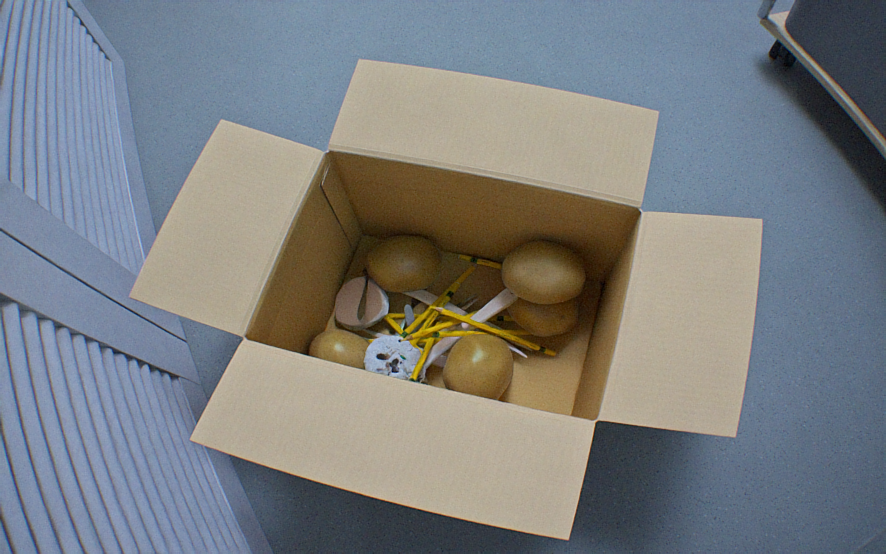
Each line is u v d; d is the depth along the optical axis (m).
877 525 0.645
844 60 0.761
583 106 0.599
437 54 0.973
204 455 0.649
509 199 0.636
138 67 1.013
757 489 0.685
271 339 0.616
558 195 0.600
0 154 0.451
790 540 0.653
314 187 0.623
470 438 0.491
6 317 0.384
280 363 0.530
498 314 0.791
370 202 0.730
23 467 0.318
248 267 0.568
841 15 0.711
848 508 0.661
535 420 0.504
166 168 0.910
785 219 0.831
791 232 0.823
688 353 0.504
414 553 0.679
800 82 0.938
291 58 0.988
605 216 0.617
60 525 0.325
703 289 0.524
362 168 0.646
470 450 0.484
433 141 0.610
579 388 0.730
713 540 0.664
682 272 0.539
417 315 0.784
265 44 1.008
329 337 0.694
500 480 0.468
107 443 0.452
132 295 0.525
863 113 0.784
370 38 0.997
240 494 0.683
